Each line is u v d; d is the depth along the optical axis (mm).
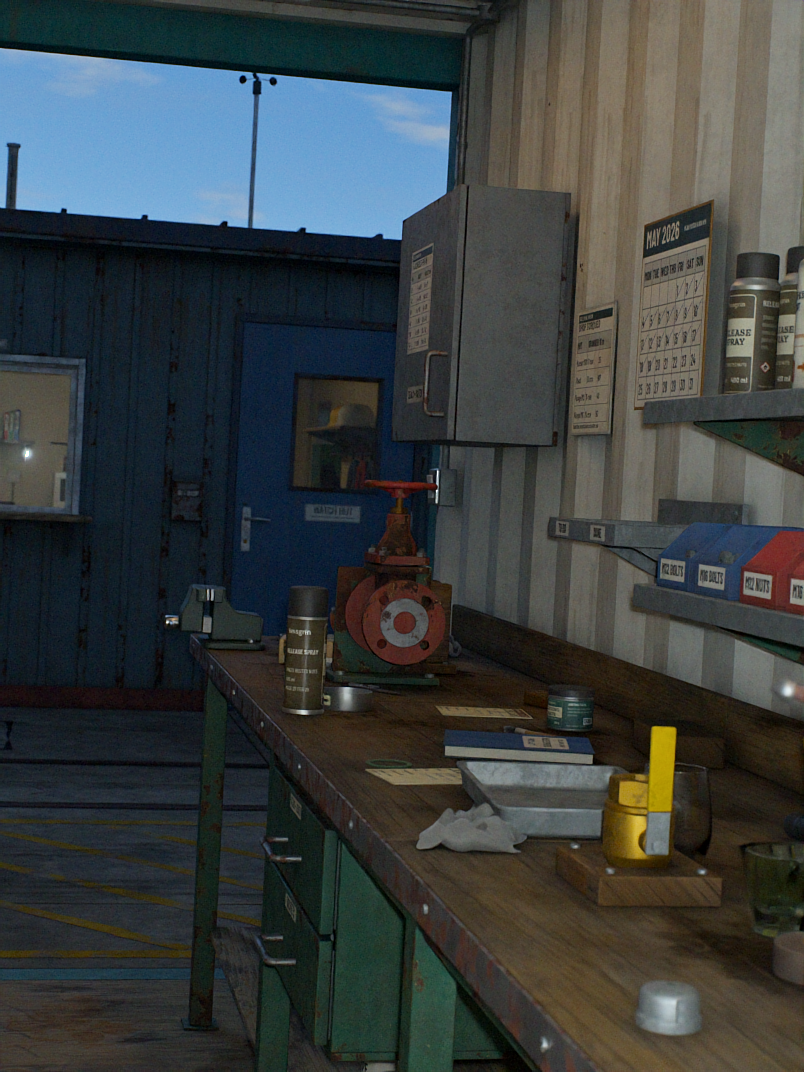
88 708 9407
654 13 3169
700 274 2862
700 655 2887
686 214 2936
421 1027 1931
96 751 8037
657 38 3162
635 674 3002
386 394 9666
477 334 3559
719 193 2877
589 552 3443
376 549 3318
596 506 3431
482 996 1495
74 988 4420
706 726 2684
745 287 2290
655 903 1676
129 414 9394
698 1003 1299
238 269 9483
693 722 2687
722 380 2854
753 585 2042
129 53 4440
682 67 3098
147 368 9409
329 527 9634
